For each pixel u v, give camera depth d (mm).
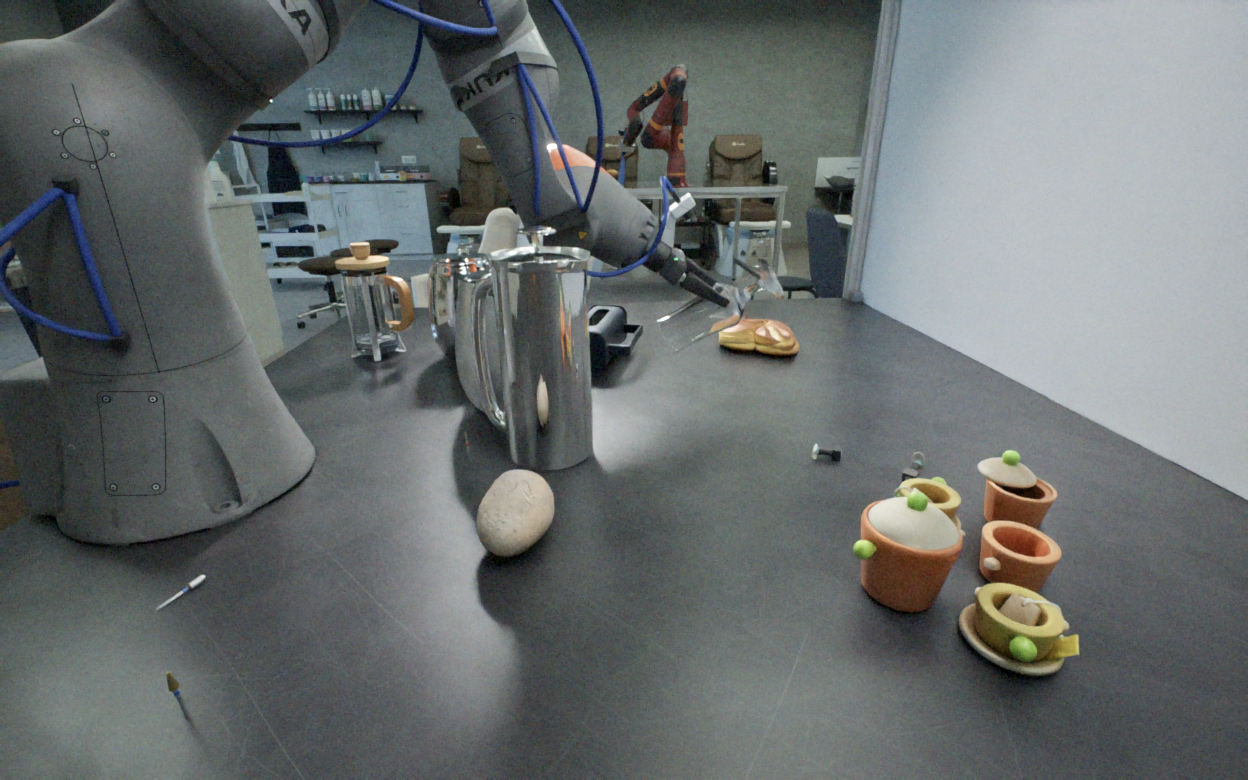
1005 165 936
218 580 501
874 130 1332
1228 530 553
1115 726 364
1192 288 649
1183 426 664
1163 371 685
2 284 500
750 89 6659
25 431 575
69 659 422
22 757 352
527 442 661
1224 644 424
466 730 366
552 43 6411
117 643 436
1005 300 946
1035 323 883
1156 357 693
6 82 428
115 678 406
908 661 413
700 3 6321
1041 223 865
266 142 711
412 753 352
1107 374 761
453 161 6828
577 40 544
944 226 1103
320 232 5041
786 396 878
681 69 3550
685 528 565
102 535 545
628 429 775
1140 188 707
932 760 345
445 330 985
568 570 509
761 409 833
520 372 629
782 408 835
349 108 6494
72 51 464
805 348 1100
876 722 368
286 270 5096
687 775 338
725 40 6464
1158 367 691
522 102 694
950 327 1094
